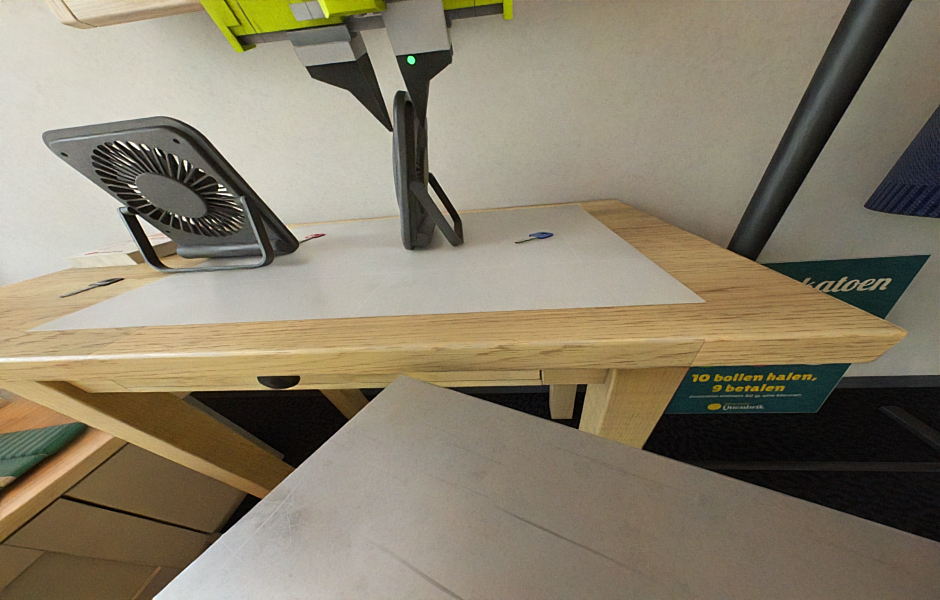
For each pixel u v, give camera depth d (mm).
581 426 415
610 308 182
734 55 382
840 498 624
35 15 383
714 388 785
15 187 550
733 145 453
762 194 226
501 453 111
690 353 156
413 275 261
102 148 265
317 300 230
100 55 409
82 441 472
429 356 168
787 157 205
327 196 536
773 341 147
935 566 73
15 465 418
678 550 80
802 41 370
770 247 570
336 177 512
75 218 590
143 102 446
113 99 445
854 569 74
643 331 158
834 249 567
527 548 84
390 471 108
